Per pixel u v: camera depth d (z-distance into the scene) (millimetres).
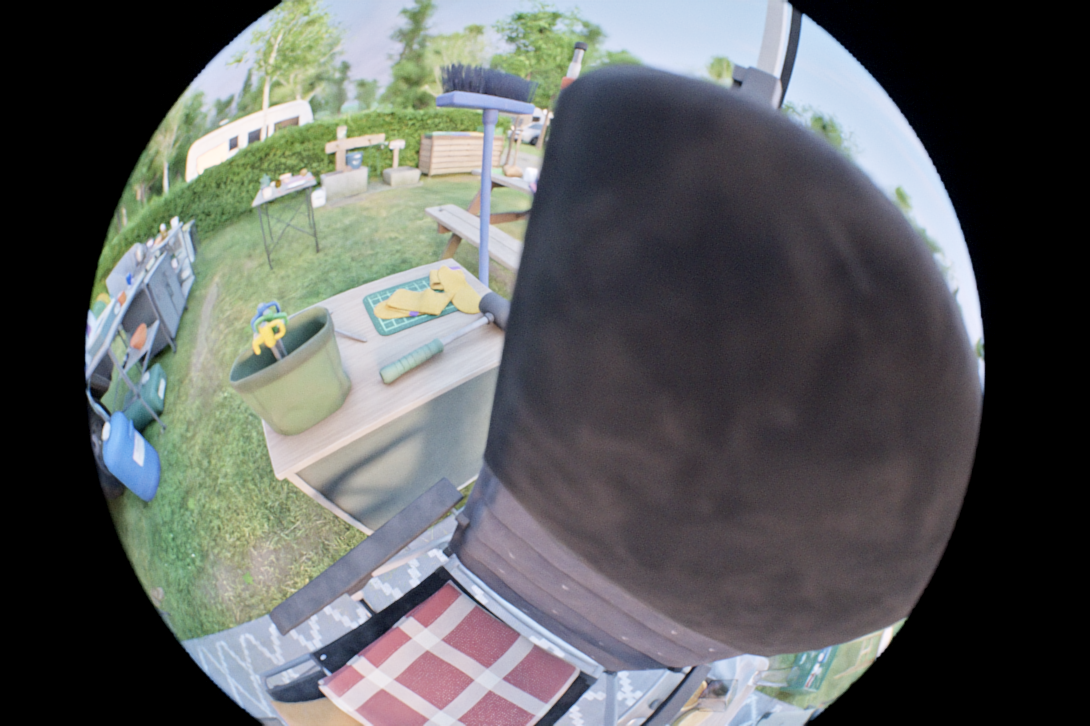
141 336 475
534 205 129
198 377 952
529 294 148
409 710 217
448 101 358
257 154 1866
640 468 137
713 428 99
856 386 50
